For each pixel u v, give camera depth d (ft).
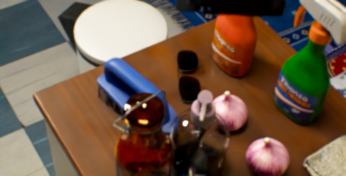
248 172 2.600
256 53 3.151
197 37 3.219
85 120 2.765
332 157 2.627
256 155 2.525
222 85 2.970
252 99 2.912
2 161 5.444
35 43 6.589
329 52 6.699
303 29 6.948
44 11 6.988
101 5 4.960
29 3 7.079
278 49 3.182
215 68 3.054
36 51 6.499
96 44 4.613
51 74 6.262
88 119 2.770
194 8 1.458
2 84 6.125
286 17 7.091
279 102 2.831
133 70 2.642
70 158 2.620
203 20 6.996
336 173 2.567
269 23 6.993
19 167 5.406
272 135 2.756
